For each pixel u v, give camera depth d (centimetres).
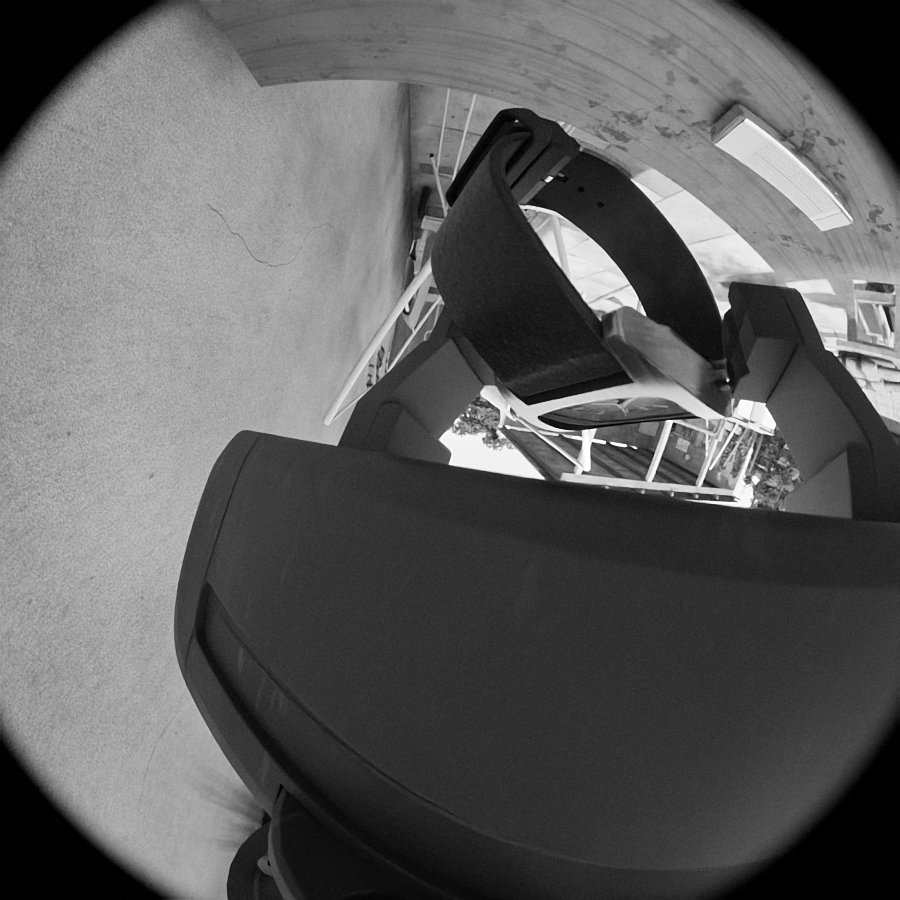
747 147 8.2
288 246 42.9
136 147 7.9
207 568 5.5
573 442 994.2
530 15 5.9
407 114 77.5
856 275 9.9
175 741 18.6
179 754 18.1
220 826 16.5
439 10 6.4
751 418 156.0
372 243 103.0
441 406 7.0
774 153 6.6
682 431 951.5
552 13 5.3
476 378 7.1
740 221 19.0
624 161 79.7
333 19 6.5
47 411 9.6
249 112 17.2
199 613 5.2
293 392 64.9
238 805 25.9
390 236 134.9
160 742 15.7
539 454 833.7
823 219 7.9
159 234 16.1
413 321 69.8
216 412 35.6
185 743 20.5
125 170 8.5
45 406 9.4
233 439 7.5
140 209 12.5
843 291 55.2
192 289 24.1
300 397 70.3
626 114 13.5
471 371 6.9
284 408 61.4
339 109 34.9
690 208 88.4
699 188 18.3
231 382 38.1
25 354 6.6
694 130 11.2
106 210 9.1
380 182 83.6
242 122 17.4
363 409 6.2
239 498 5.8
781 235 15.9
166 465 26.1
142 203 12.3
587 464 54.8
